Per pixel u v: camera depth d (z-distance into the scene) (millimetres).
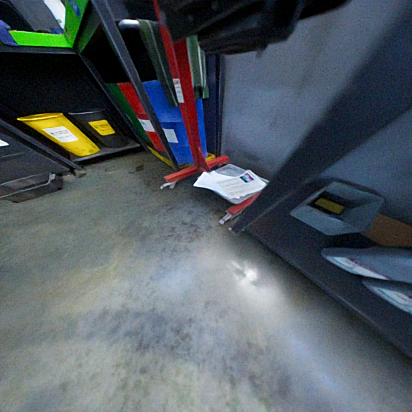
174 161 825
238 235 610
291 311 408
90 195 866
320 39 338
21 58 779
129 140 1342
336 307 411
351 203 491
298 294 438
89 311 424
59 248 592
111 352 358
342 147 98
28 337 385
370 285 310
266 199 223
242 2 156
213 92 700
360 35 295
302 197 568
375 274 282
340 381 312
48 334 388
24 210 782
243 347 357
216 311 414
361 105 77
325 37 330
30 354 360
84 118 911
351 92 77
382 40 60
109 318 410
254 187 653
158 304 431
